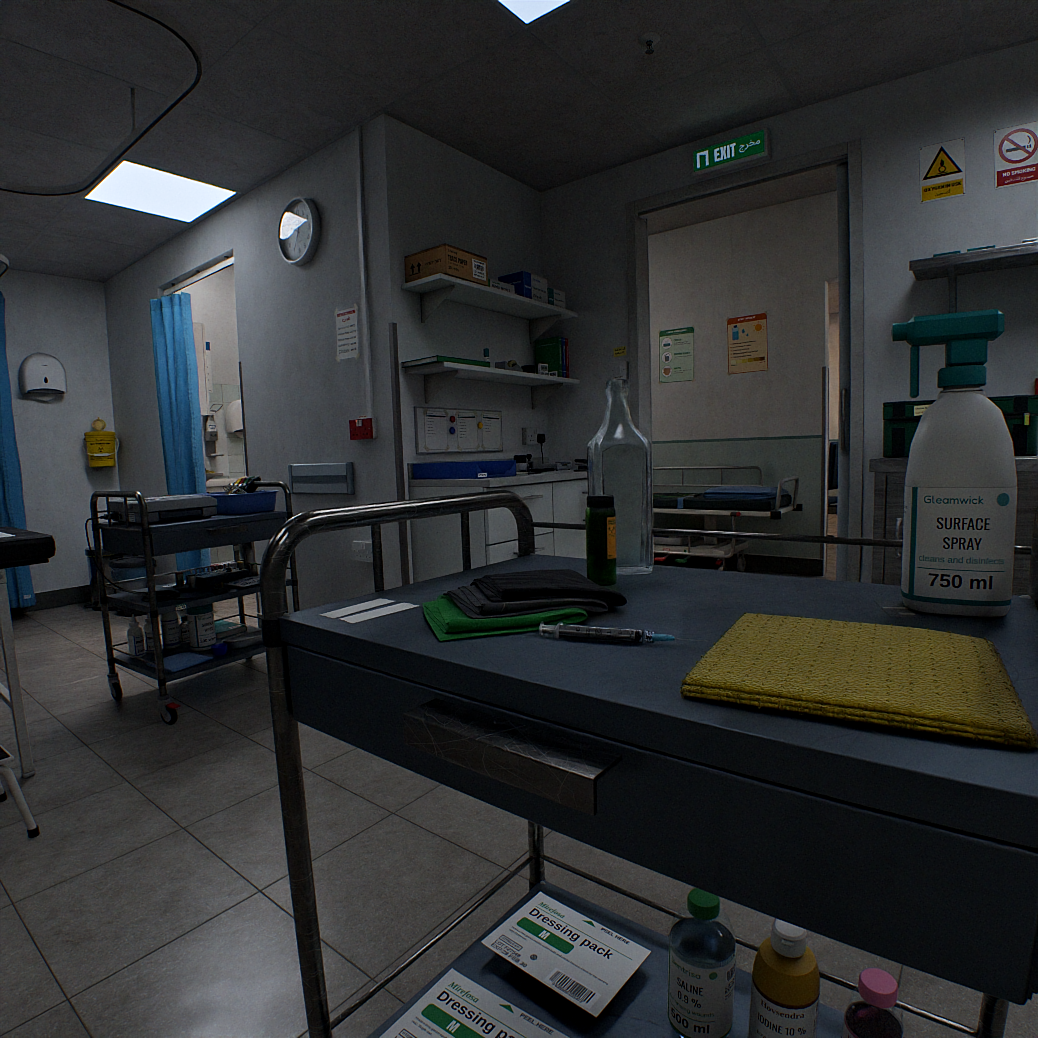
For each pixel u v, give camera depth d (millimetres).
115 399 4412
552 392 3143
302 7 1767
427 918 1245
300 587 3097
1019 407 1795
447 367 2427
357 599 664
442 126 2519
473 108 2390
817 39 1975
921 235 2211
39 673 2814
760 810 320
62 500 4228
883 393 2354
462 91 2268
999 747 286
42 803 1686
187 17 1765
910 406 1981
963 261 1922
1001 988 255
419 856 1452
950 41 1954
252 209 3038
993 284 2092
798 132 2428
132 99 2098
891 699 327
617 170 2941
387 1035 675
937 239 2181
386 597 669
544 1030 678
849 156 2317
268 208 2949
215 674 2774
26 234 3349
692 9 1837
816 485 4378
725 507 4162
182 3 1703
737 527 4768
